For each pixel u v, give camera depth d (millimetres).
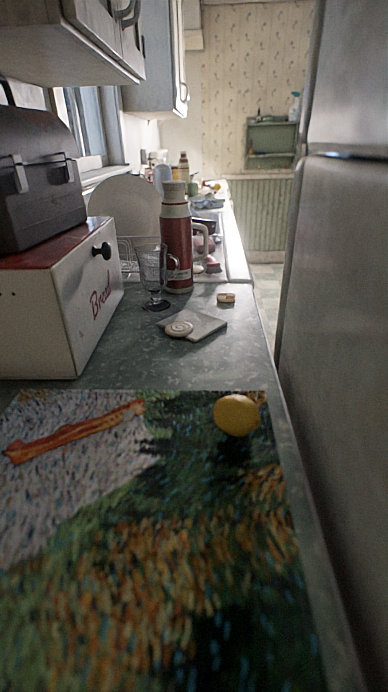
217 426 469
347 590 323
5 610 291
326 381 381
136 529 347
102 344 671
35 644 270
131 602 293
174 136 3364
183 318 744
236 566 315
